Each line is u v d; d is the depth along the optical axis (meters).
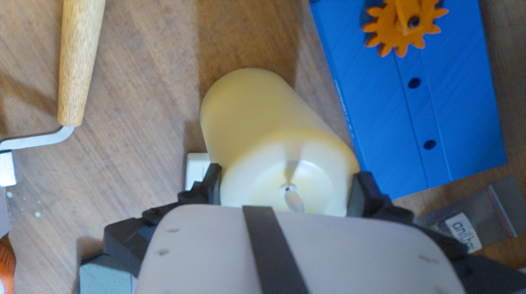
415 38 0.294
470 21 0.292
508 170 0.350
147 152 0.399
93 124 0.396
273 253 0.137
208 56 0.351
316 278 0.131
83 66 0.347
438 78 0.311
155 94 0.373
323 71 0.340
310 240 0.153
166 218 0.186
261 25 0.333
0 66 0.386
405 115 0.326
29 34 0.368
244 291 0.128
